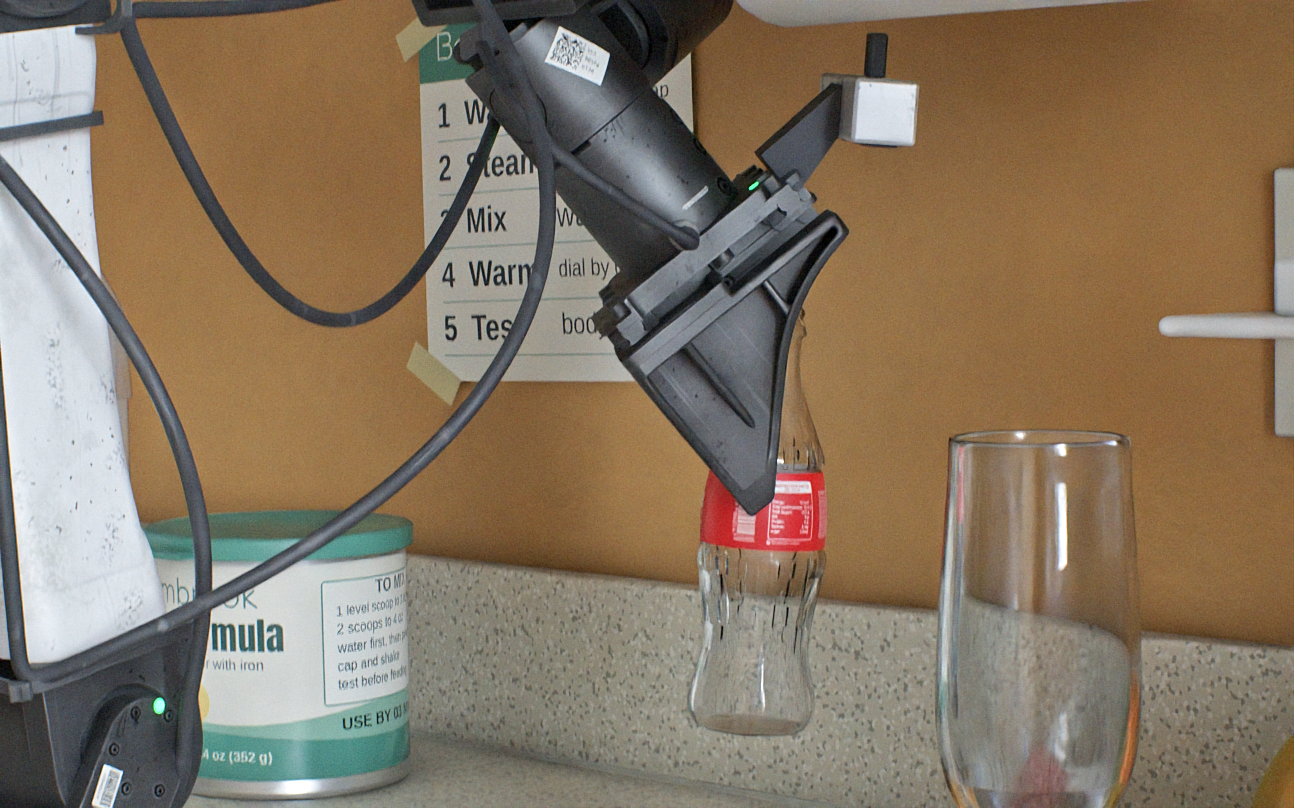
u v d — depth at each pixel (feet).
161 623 2.450
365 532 4.061
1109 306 3.605
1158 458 3.564
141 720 2.546
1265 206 3.422
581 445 4.337
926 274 3.823
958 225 3.777
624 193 3.006
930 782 3.790
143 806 2.550
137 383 5.200
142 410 5.193
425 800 4.022
